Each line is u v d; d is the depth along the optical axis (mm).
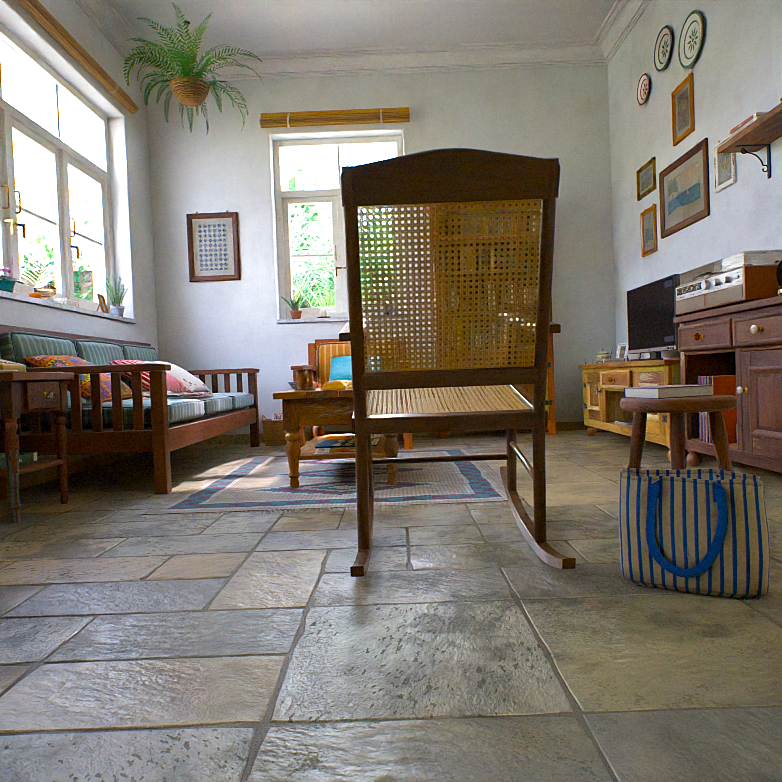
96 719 959
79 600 1499
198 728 927
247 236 5155
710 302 2780
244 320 5170
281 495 2736
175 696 1021
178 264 5162
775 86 2931
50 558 1879
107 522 2349
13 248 3460
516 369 1583
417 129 5131
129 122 4777
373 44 4923
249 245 5156
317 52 4974
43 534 2196
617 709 932
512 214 1434
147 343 4753
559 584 1482
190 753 862
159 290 5167
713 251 3552
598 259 5149
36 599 1518
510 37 4898
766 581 1330
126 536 2119
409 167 1374
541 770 796
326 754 847
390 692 1007
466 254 1471
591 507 2285
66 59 3863
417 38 4860
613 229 5125
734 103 3280
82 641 1256
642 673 1037
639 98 4449
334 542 1938
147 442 2911
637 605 1333
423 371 1589
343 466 3557
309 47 4930
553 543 1833
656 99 4220
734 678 1009
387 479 3051
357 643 1196
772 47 2942
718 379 2887
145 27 4567
